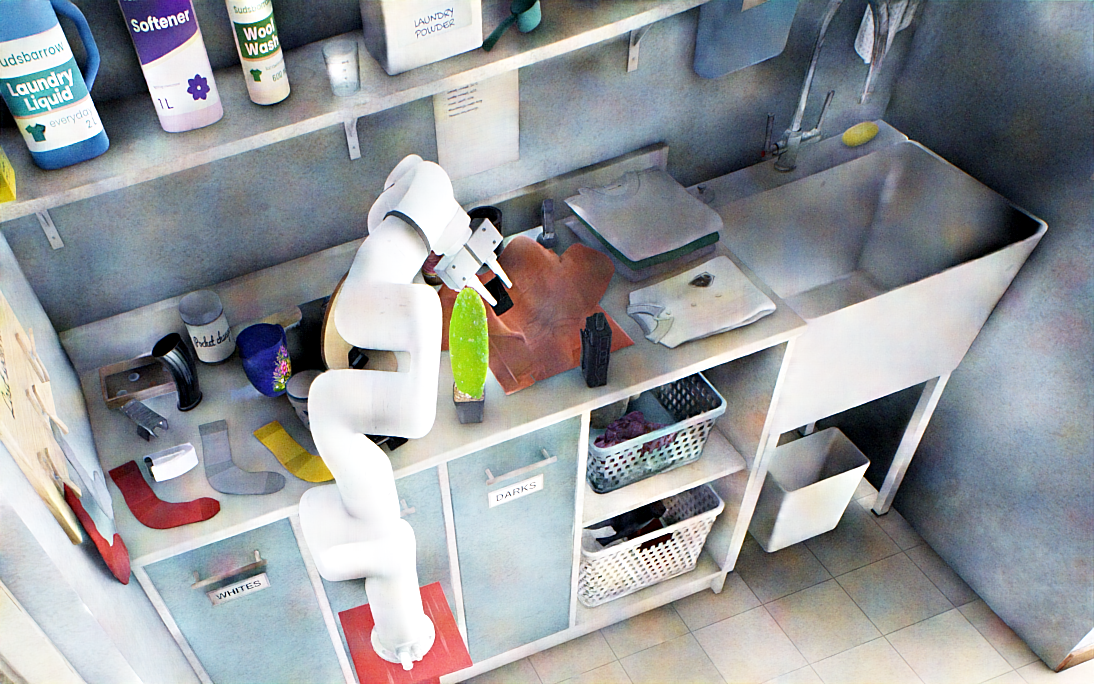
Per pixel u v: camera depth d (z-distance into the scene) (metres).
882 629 2.435
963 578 2.494
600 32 1.554
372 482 1.246
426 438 1.724
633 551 2.279
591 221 1.933
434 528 1.894
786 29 1.870
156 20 1.382
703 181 2.169
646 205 1.956
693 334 1.786
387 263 1.199
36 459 1.209
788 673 2.391
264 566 1.799
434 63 1.548
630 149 2.034
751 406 2.050
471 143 1.888
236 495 1.693
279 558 1.796
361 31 1.644
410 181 1.275
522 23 1.554
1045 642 2.303
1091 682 2.285
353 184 1.868
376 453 1.248
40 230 1.723
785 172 2.129
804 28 1.976
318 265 1.946
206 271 1.900
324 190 1.856
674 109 1.998
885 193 2.225
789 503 2.425
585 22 1.564
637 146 2.034
